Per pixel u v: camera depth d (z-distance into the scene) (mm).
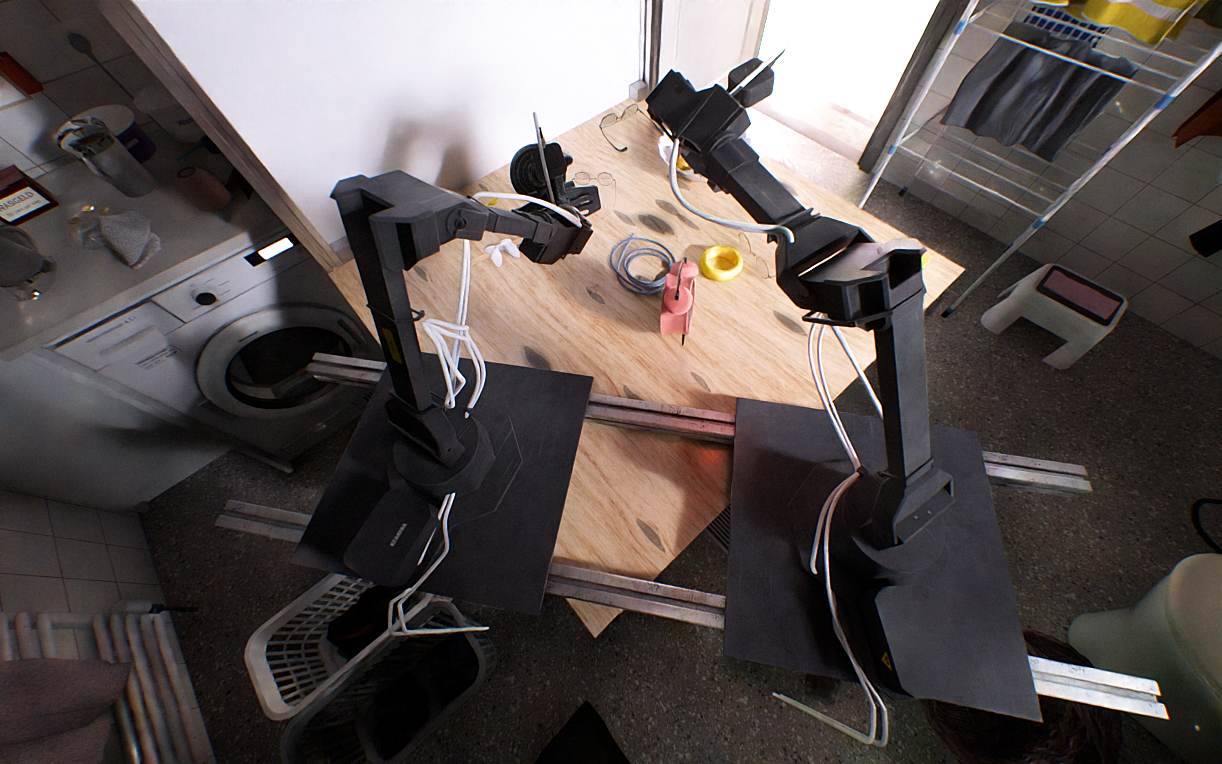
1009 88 1422
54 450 1286
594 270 959
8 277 930
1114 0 1108
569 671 1360
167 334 1134
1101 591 1415
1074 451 1636
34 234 1071
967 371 1811
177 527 1614
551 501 675
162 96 1159
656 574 663
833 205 1030
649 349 856
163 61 625
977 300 1981
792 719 1285
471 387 776
